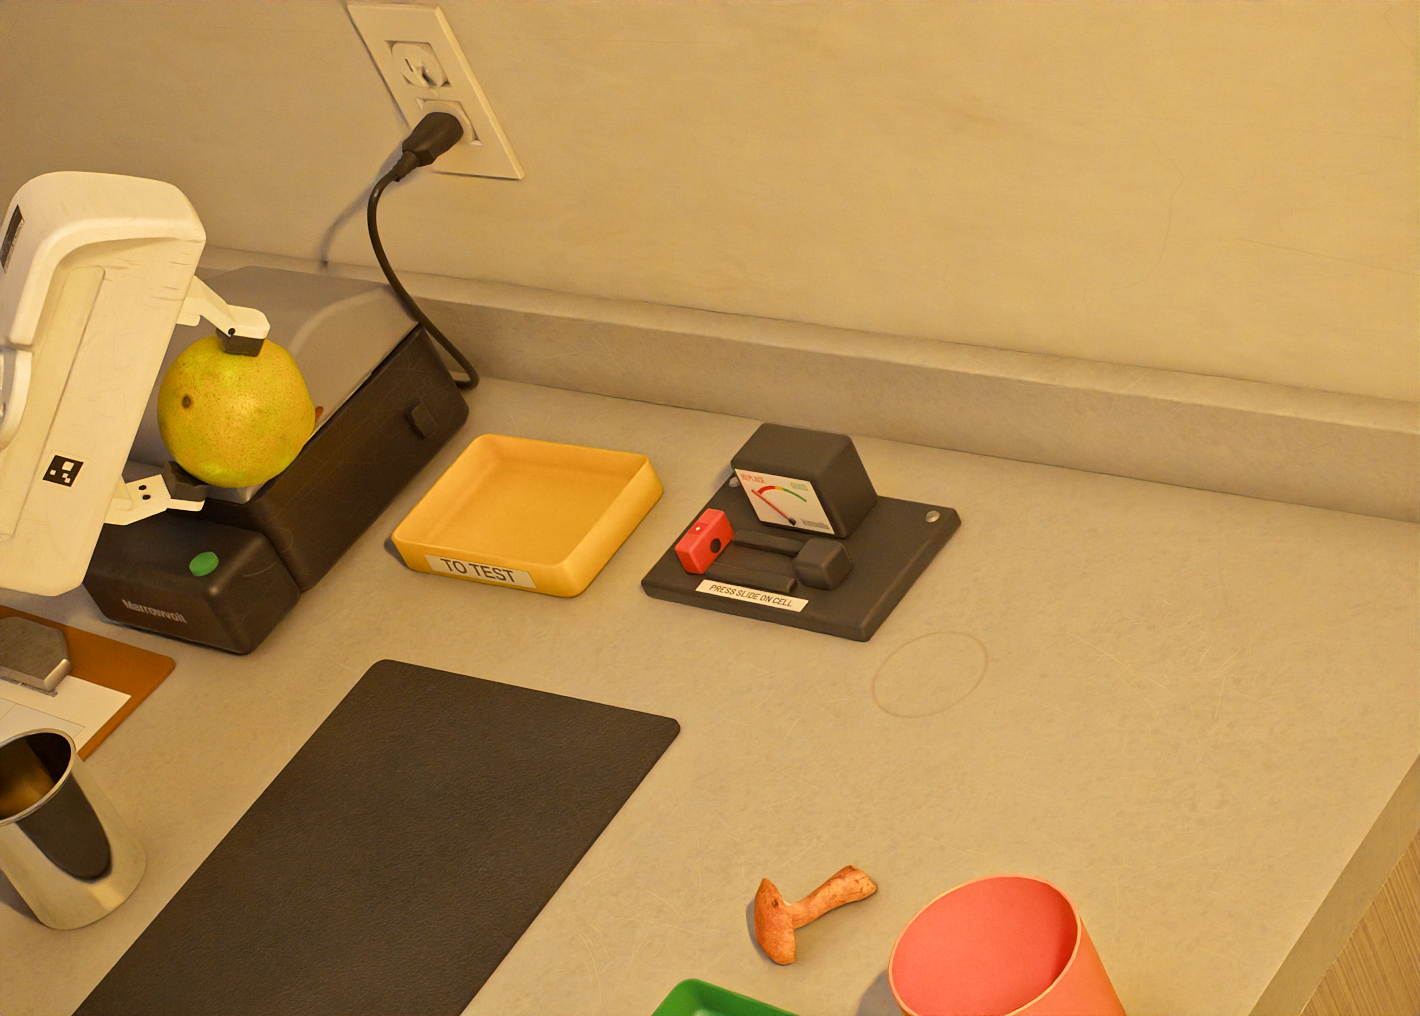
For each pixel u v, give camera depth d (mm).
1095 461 1640
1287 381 1545
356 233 1953
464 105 1781
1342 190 1433
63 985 1651
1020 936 1345
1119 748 1488
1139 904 1410
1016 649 1568
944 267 1639
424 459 1871
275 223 2001
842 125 1608
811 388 1743
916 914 1325
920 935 1328
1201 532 1581
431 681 1722
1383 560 1517
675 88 1667
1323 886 1377
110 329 1409
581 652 1697
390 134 1854
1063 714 1520
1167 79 1449
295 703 1759
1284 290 1501
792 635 1641
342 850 1642
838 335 1718
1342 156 1419
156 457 1811
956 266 1633
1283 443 1543
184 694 1806
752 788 1564
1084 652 1547
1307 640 1495
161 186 1411
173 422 1459
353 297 1820
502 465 1850
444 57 1760
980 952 1349
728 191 1702
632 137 1718
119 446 1445
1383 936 1413
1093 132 1503
